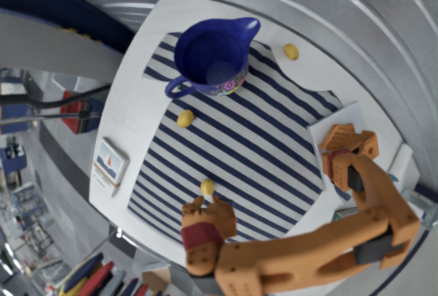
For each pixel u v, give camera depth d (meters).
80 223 1.783
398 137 0.236
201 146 0.309
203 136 0.305
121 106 0.318
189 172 0.322
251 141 0.295
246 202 0.319
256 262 0.078
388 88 0.170
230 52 0.243
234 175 0.311
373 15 0.079
